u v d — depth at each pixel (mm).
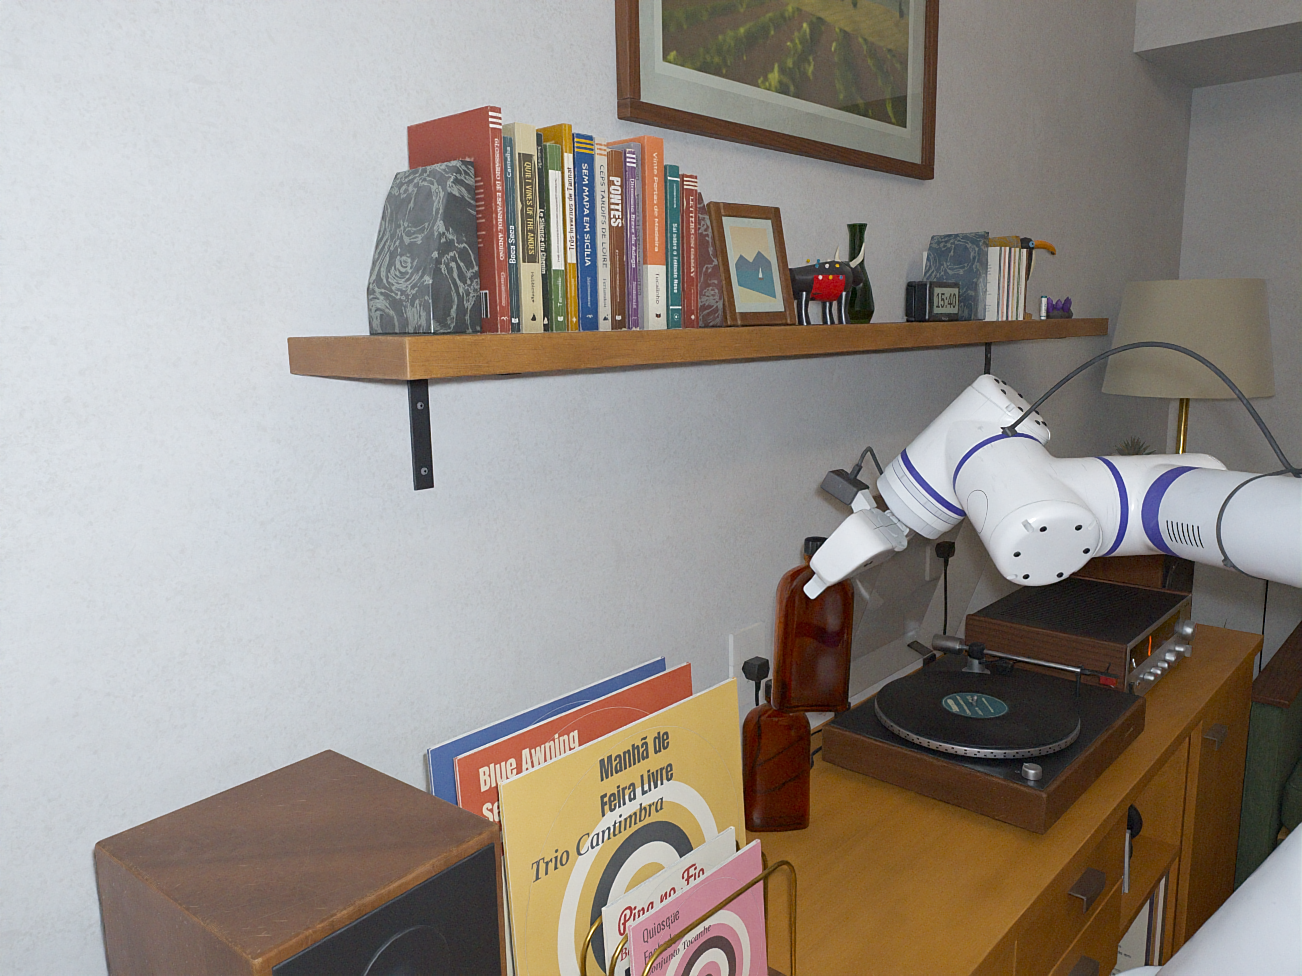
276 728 943
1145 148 2684
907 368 1807
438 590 1069
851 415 1676
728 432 1425
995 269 1669
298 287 914
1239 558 788
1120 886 1512
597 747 870
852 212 1612
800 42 1443
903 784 1422
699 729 976
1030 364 2239
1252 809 2291
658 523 1330
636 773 910
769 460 1509
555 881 839
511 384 1115
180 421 847
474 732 894
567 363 909
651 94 1223
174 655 864
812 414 1586
